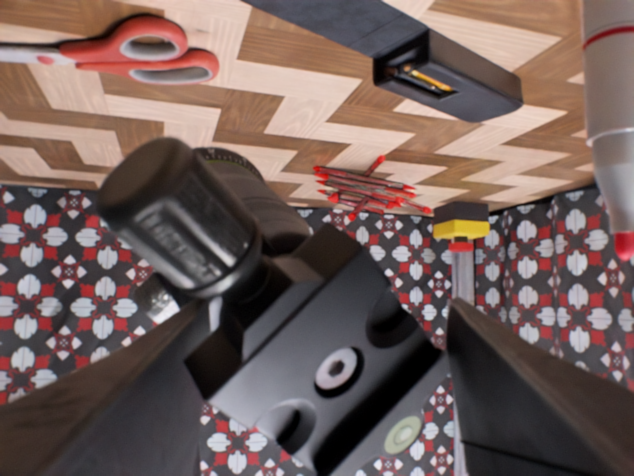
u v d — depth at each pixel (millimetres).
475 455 88
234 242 70
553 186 717
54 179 734
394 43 331
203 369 82
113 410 63
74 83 404
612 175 137
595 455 52
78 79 397
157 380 77
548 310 816
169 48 332
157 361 77
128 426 68
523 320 843
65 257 799
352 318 94
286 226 117
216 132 515
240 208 73
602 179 140
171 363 83
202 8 297
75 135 534
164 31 306
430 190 758
